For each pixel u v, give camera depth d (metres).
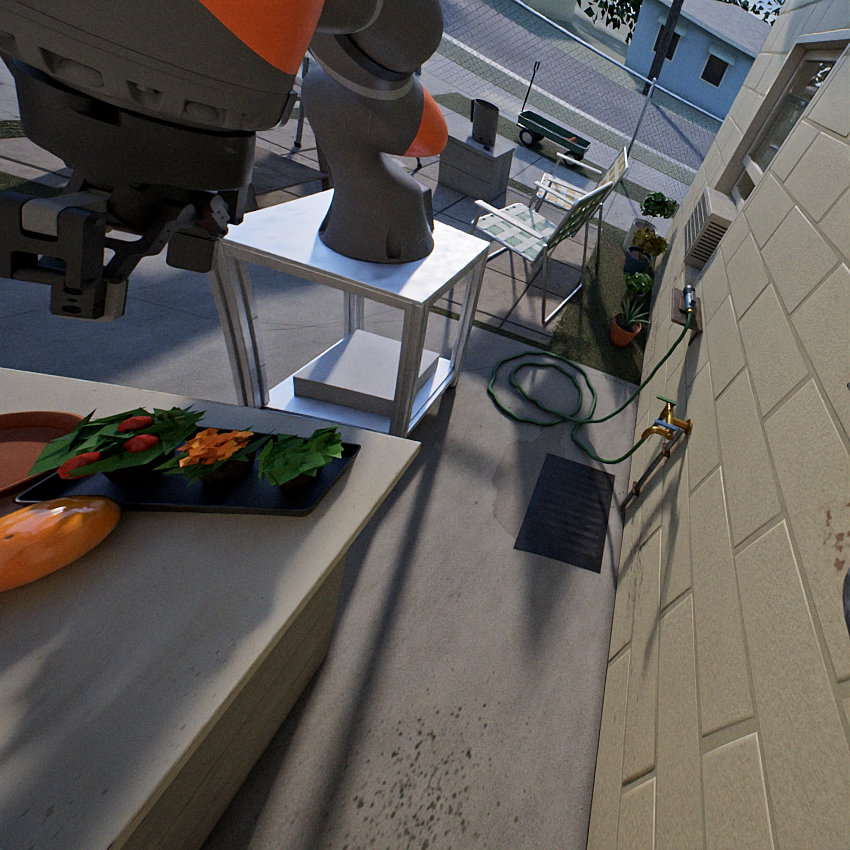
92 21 0.253
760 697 0.691
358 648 1.131
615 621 1.329
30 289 1.540
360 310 1.528
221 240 0.945
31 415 0.638
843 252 0.877
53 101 0.279
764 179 1.570
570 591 1.360
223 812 0.954
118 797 0.482
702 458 1.129
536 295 2.442
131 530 0.595
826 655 0.604
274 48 0.290
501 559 1.347
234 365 1.183
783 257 1.129
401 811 1.016
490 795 1.065
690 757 0.812
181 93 0.279
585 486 1.621
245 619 0.564
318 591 0.781
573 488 1.596
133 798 0.482
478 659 1.185
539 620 1.283
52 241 0.285
